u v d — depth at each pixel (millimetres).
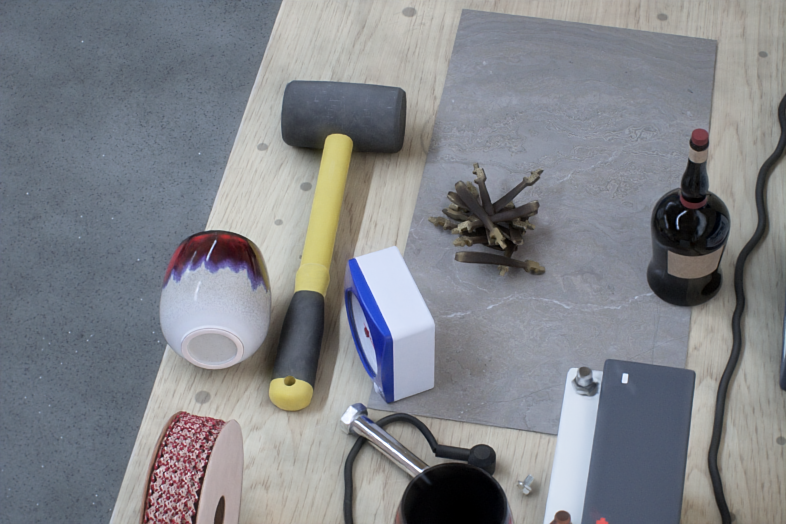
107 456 2444
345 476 1340
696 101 1592
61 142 2826
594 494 1162
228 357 1379
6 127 2850
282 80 1617
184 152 2807
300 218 1511
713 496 1330
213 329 1351
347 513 1319
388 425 1376
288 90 1530
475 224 1475
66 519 2379
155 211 2729
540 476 1344
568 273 1467
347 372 1408
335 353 1420
